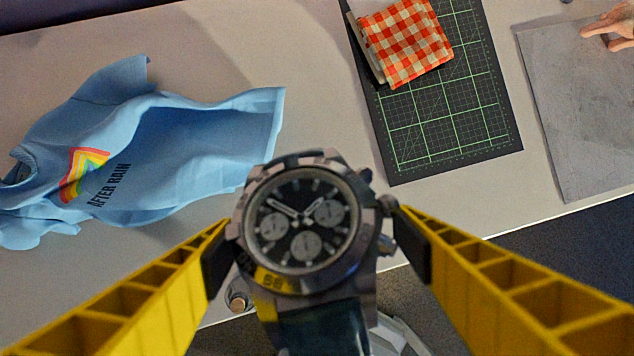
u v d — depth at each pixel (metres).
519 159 0.498
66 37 0.436
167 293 0.061
